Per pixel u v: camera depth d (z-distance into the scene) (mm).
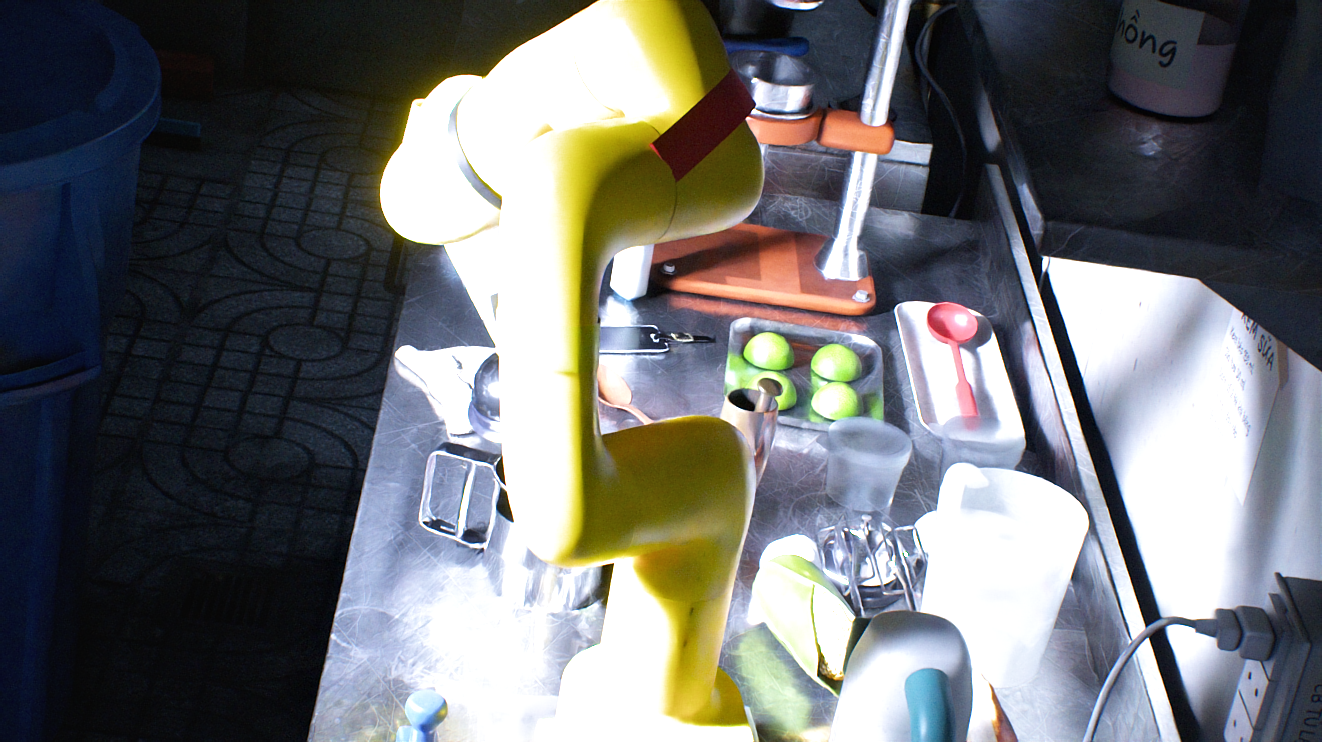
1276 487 1723
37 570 2852
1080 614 2055
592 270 1477
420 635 1875
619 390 2268
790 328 2430
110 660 3258
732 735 1657
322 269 4402
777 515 2123
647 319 2426
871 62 2460
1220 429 1860
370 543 1980
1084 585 2051
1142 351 2126
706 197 1522
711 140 1524
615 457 1541
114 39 2865
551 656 1878
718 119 1530
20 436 2746
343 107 5094
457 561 1977
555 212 1467
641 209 1491
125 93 2737
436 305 2381
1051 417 2253
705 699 1666
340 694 1792
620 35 1539
